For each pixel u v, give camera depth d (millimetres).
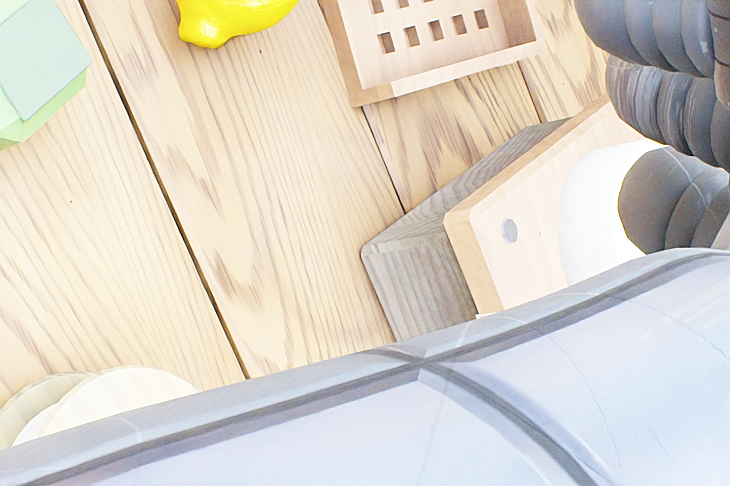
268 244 542
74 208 480
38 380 458
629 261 66
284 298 545
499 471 54
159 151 509
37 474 53
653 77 142
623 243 539
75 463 54
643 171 160
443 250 546
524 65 677
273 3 502
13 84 418
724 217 152
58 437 56
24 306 461
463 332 62
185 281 511
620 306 61
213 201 525
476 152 642
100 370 480
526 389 57
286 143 556
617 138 593
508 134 661
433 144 621
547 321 61
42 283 467
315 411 56
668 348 58
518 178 542
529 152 568
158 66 514
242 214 535
